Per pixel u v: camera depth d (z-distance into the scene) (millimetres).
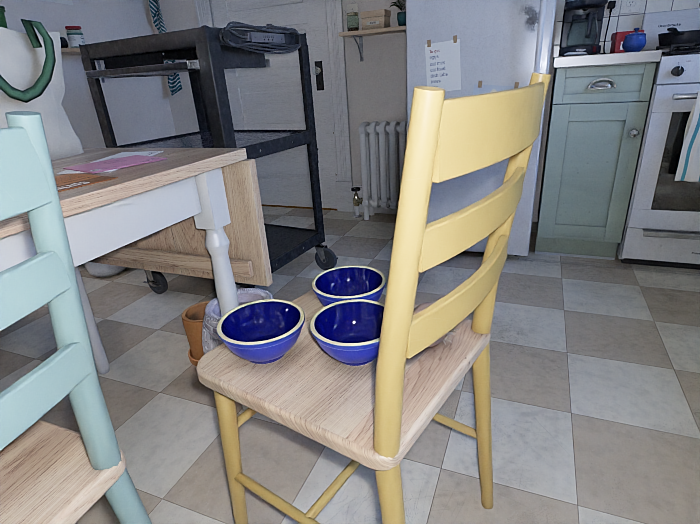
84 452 589
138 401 1365
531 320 1661
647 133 1780
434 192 2157
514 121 469
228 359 767
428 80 1964
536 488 1004
